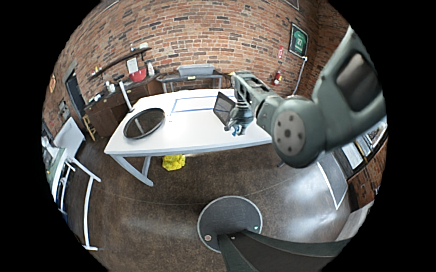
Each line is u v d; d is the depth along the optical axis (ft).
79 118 3.480
